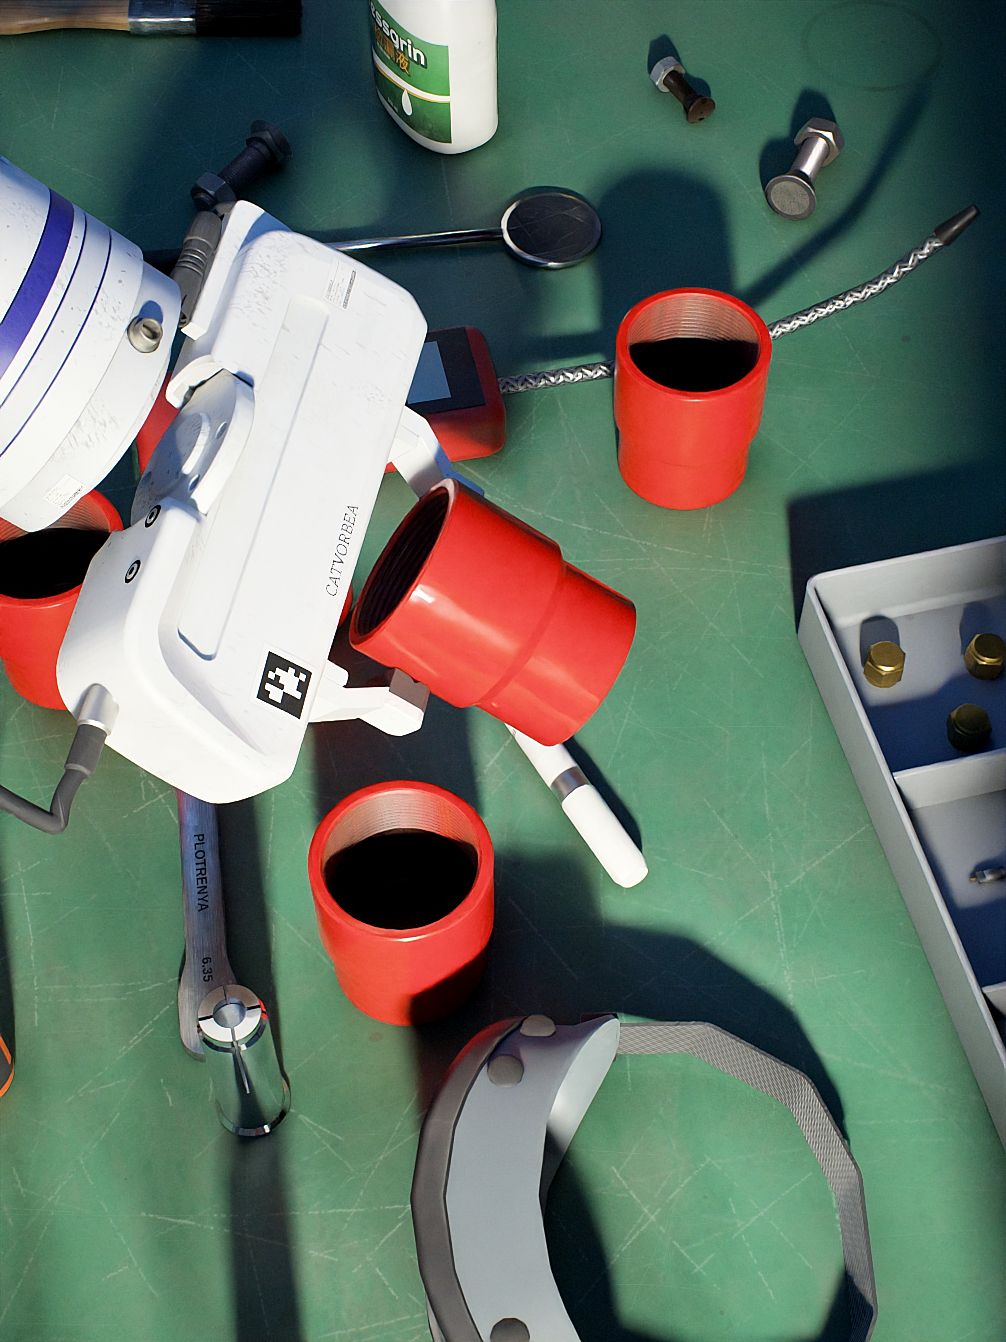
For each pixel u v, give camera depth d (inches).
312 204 42.01
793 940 32.41
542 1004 31.81
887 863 33.19
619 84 44.06
